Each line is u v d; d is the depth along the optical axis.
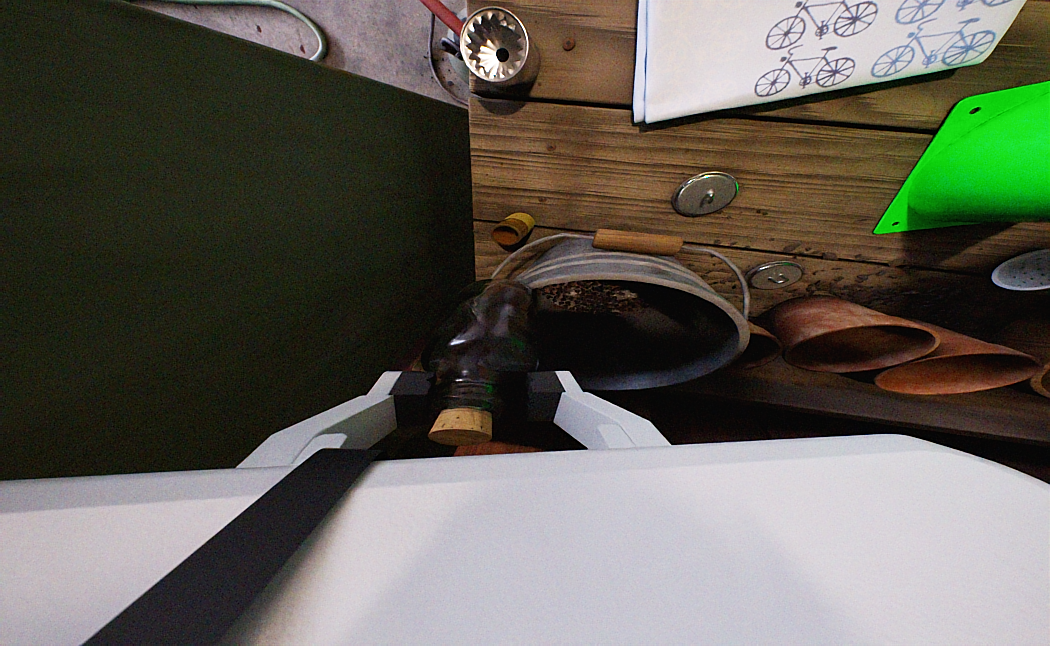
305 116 0.163
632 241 0.205
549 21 0.192
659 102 0.206
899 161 0.225
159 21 0.104
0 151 0.084
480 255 0.364
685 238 0.304
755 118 0.228
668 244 0.203
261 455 0.052
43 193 0.093
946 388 0.323
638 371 0.294
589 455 0.051
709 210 0.269
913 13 0.161
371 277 0.261
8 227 0.089
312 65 0.158
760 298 0.356
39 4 0.083
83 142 0.097
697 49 0.183
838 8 0.163
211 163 0.130
